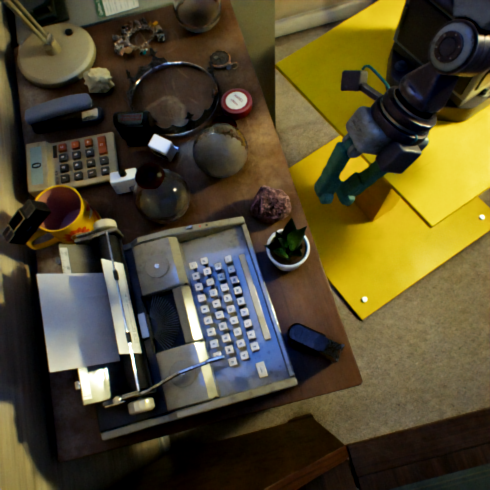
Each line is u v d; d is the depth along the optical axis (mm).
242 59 903
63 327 618
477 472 603
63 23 958
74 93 915
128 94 869
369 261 1468
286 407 1356
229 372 673
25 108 915
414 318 1407
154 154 848
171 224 796
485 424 622
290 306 727
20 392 667
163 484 706
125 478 970
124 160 850
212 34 932
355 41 954
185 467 849
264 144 832
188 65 905
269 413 1355
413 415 1315
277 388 640
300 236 645
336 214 1534
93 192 833
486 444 614
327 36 965
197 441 1349
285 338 711
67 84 919
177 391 623
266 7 1077
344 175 1580
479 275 1432
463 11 384
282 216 751
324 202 563
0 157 813
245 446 940
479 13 374
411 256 1460
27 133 893
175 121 868
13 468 601
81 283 666
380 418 1321
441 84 424
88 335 637
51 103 843
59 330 613
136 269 694
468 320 1389
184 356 639
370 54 939
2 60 943
